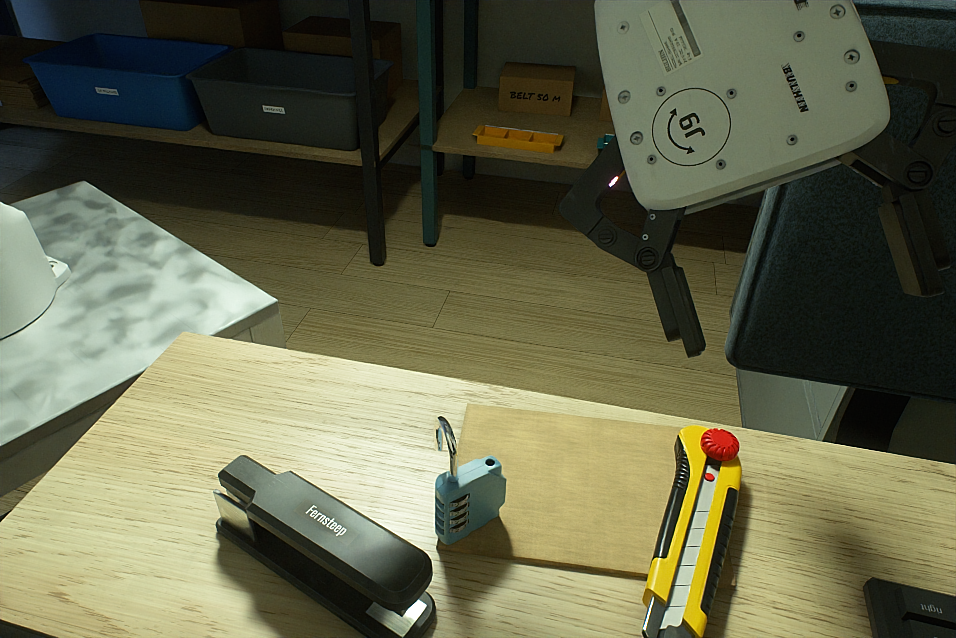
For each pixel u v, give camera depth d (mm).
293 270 2017
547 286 1980
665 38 274
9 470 549
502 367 1686
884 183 278
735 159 270
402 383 538
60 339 639
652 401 1600
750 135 267
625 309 1896
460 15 2277
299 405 515
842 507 450
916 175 258
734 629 381
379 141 1950
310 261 2059
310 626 376
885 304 739
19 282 647
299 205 2347
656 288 297
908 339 755
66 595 388
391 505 443
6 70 2101
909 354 764
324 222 2255
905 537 432
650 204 287
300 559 401
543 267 2062
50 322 659
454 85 2421
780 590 401
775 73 261
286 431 493
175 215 2270
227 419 502
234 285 717
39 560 405
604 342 1775
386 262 2065
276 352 565
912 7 605
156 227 811
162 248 773
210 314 675
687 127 274
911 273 263
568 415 507
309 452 478
